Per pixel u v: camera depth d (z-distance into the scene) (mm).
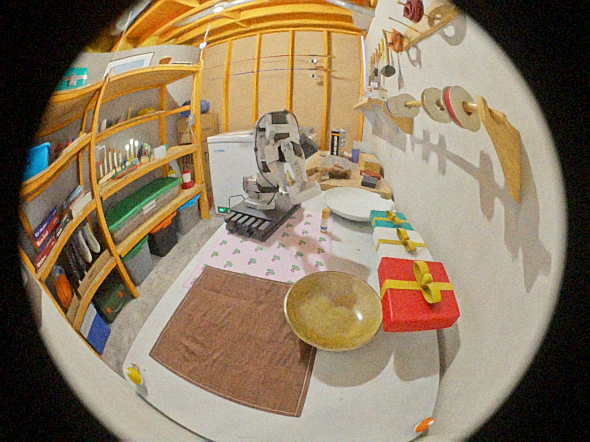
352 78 1744
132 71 507
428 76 340
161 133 1682
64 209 429
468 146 253
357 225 622
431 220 458
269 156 383
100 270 750
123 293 1011
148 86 1160
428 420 71
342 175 957
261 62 1806
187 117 1851
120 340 720
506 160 88
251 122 2258
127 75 484
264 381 232
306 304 334
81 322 368
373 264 468
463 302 244
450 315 208
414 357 245
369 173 978
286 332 315
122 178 900
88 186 868
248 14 909
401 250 374
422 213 523
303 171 368
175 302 345
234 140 1697
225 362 252
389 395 190
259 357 270
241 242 532
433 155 442
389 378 221
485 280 189
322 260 480
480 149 207
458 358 174
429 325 218
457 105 141
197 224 2016
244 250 504
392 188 869
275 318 339
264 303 367
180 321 307
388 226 475
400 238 410
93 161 574
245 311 348
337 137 1172
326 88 1812
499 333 78
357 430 137
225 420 154
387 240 402
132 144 1260
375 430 124
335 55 1613
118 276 1227
